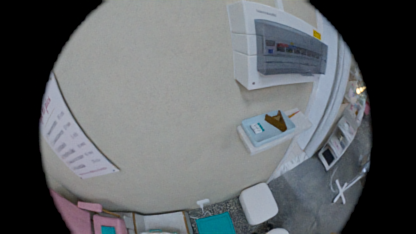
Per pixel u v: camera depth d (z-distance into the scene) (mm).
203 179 746
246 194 1092
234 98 390
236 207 1261
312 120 1224
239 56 256
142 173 552
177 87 318
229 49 273
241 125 480
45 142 170
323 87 854
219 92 362
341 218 475
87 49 135
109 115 303
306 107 525
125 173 521
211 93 358
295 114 476
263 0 150
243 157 680
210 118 424
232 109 421
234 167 739
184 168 602
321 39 166
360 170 678
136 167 508
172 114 374
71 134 254
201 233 1088
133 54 217
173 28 203
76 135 269
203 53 269
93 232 590
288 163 1483
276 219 1032
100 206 580
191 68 291
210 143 516
